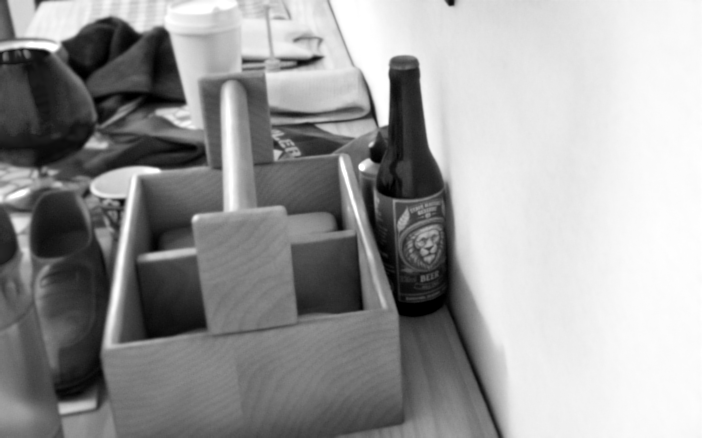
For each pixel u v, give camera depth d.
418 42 0.951
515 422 0.723
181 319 0.844
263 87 0.929
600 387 0.518
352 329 0.725
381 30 1.202
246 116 0.855
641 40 0.413
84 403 0.787
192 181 0.947
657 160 0.410
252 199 0.707
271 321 0.705
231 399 0.722
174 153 1.206
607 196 0.475
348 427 0.759
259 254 0.681
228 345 0.703
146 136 1.185
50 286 0.846
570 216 0.536
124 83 1.360
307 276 0.859
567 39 0.508
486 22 0.674
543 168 0.577
